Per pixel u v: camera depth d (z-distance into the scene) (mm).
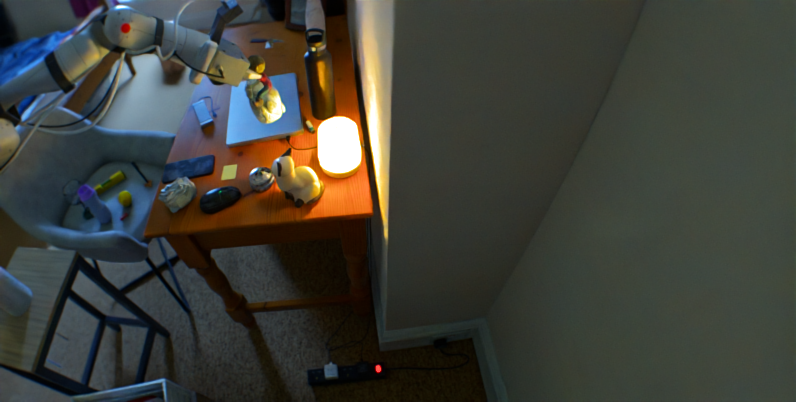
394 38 448
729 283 349
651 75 451
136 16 514
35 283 785
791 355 254
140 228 1135
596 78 534
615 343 584
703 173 384
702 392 379
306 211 856
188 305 1438
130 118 2268
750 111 303
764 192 297
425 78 502
